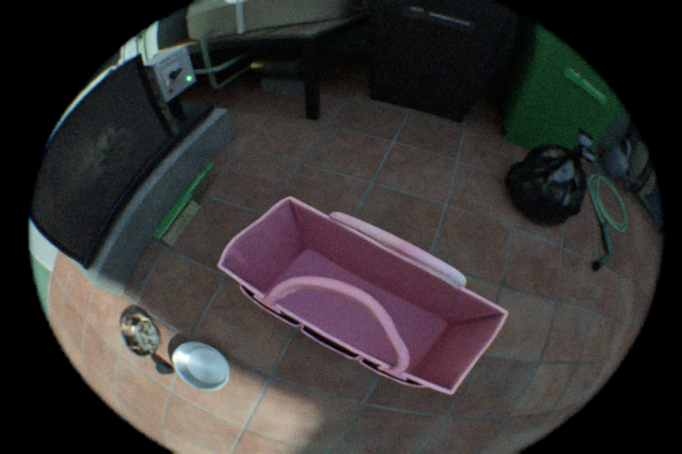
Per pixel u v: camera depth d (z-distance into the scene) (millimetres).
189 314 590
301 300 619
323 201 749
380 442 449
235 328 584
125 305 579
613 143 873
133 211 567
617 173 850
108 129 390
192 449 356
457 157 851
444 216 741
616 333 537
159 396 459
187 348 525
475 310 434
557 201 621
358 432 467
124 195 537
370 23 608
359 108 948
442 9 440
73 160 322
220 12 451
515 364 544
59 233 340
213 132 742
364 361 550
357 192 766
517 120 788
